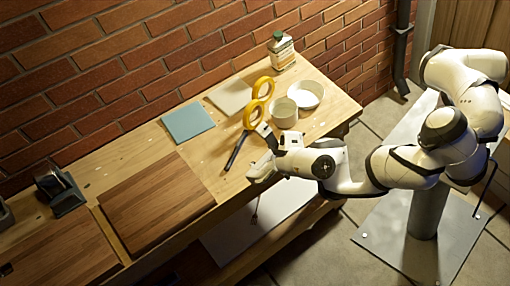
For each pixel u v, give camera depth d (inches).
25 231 51.88
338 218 85.77
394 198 88.05
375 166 42.25
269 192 78.07
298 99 64.73
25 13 43.54
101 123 57.09
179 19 55.55
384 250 81.51
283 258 80.83
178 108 63.47
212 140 60.19
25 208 53.66
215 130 61.22
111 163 57.72
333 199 49.32
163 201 52.87
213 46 61.75
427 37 95.02
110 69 53.29
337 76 87.25
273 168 50.22
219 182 56.27
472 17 82.95
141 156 58.45
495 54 48.20
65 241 49.68
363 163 93.53
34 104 49.60
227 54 64.36
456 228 84.38
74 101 52.73
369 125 99.72
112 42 51.39
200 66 62.55
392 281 78.62
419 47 98.57
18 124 49.73
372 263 80.52
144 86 58.26
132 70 55.59
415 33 96.85
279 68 66.77
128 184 54.18
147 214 51.83
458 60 47.02
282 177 61.93
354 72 90.62
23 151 52.13
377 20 85.13
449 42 92.30
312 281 78.40
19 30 43.98
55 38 46.83
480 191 89.89
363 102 100.99
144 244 49.62
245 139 60.39
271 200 77.13
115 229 52.24
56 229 50.52
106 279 48.66
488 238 83.80
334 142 48.36
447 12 87.22
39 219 52.83
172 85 61.04
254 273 79.10
